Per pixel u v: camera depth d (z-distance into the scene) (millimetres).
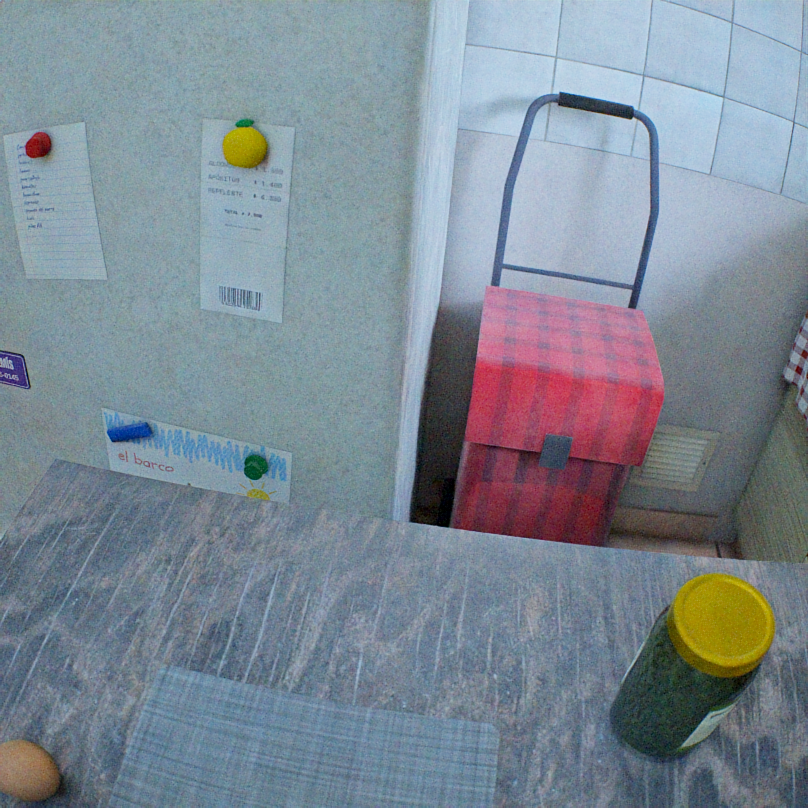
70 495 541
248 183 504
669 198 1090
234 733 386
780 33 854
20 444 718
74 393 657
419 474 1382
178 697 402
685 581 514
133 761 356
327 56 439
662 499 1481
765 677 431
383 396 605
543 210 1143
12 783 289
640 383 924
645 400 920
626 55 956
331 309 561
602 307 1098
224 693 409
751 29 869
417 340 757
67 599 454
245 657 437
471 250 1207
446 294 1266
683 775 369
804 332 1093
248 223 524
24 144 498
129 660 421
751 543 1331
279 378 609
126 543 507
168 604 465
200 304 574
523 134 992
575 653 457
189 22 430
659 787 364
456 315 1288
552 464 1000
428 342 1007
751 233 1095
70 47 443
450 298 1269
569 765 382
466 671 442
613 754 388
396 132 468
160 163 502
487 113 1056
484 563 523
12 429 706
